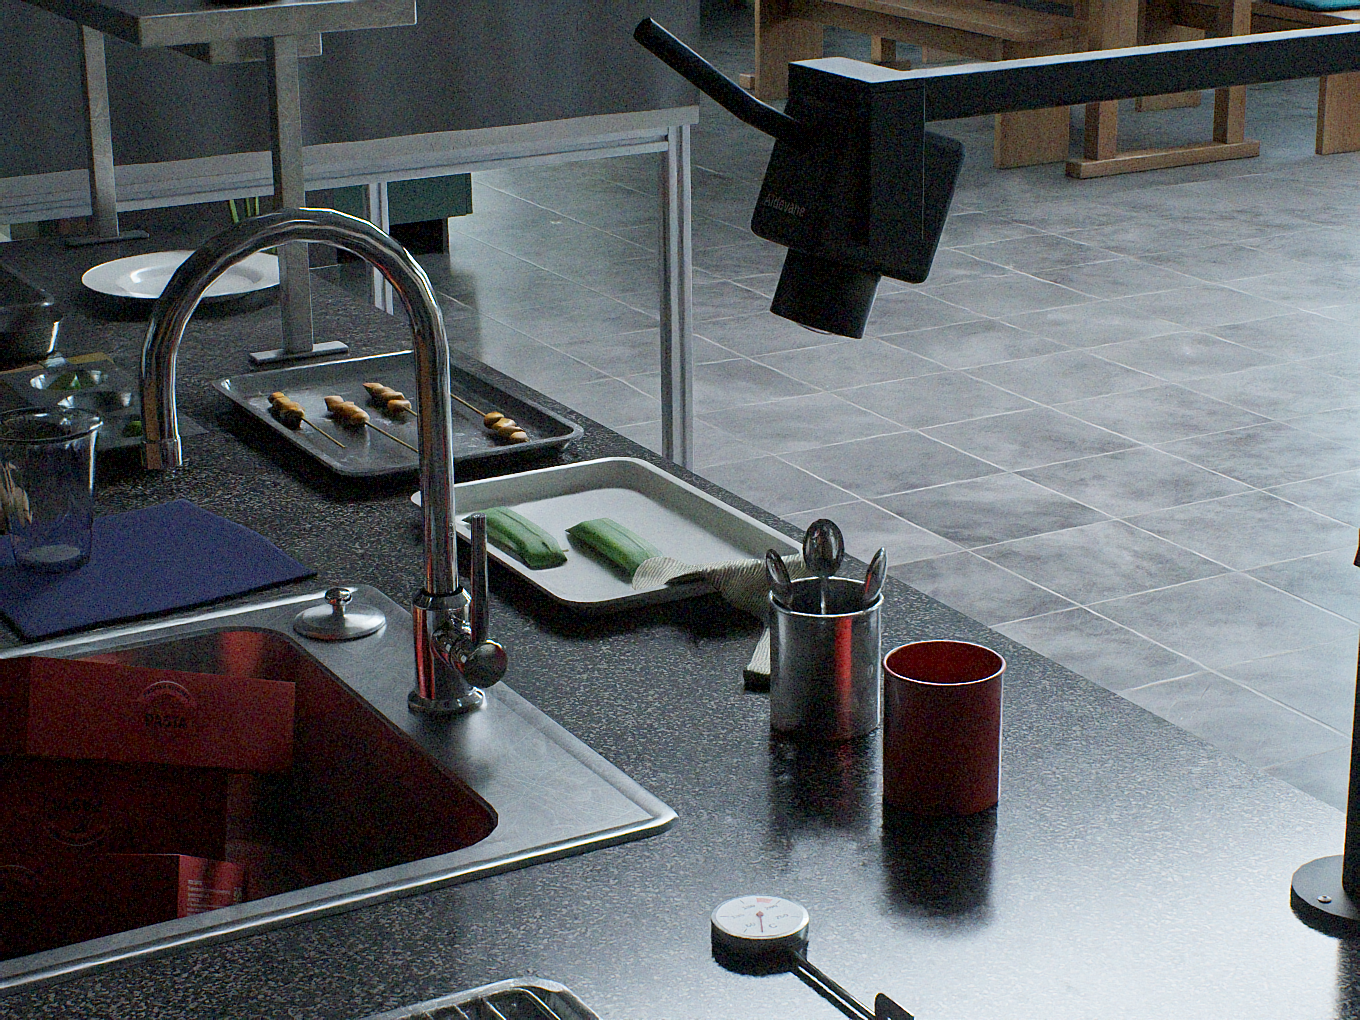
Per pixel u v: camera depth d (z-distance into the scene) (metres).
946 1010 1.452
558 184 8.142
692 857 1.636
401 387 2.646
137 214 6.433
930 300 6.702
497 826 1.676
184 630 2.010
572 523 2.240
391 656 1.954
